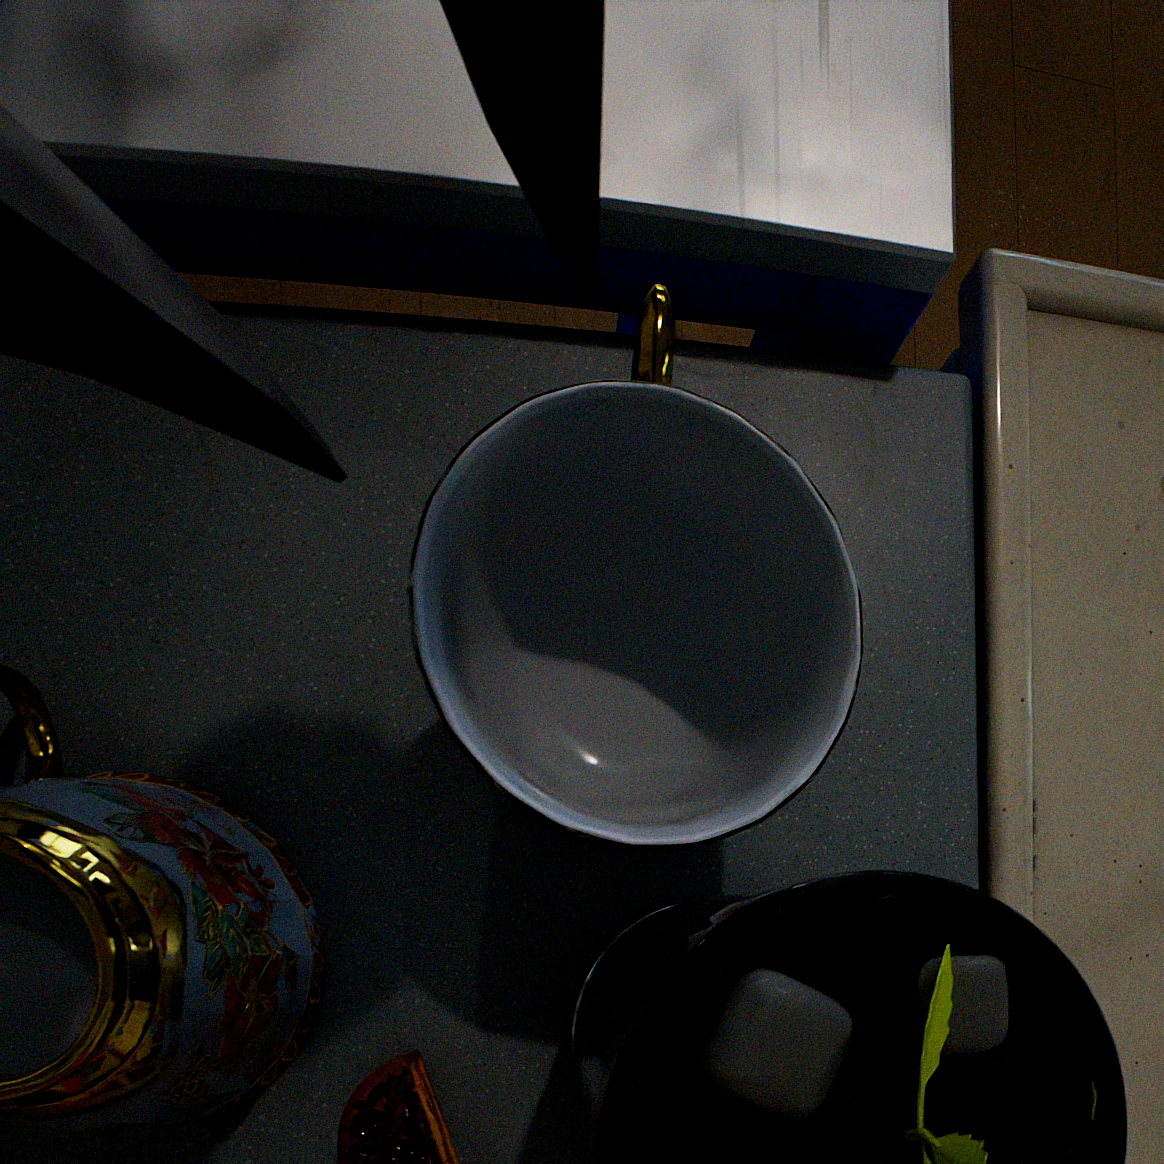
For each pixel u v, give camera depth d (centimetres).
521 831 25.2
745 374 24.9
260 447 11.9
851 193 21.9
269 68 18.5
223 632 22.7
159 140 18.2
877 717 27.2
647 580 23.5
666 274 23.4
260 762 23.3
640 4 20.1
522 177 12.0
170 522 22.0
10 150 8.8
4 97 17.4
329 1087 24.9
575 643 23.7
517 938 25.6
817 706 20.3
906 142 22.1
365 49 18.9
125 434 21.5
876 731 27.3
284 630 23.0
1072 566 28.4
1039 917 29.8
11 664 21.6
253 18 18.3
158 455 21.7
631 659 24.2
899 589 26.8
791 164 21.5
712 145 21.0
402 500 23.3
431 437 23.2
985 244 113.8
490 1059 25.8
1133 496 28.6
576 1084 26.5
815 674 20.7
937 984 12.7
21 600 21.4
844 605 19.4
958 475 26.8
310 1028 24.5
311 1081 24.7
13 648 21.6
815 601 20.2
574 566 22.6
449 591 18.4
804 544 19.6
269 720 23.2
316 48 18.7
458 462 16.9
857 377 25.6
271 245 21.5
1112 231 117.6
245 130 18.6
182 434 21.8
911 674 27.3
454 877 24.9
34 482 21.1
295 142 18.9
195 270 22.1
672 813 22.9
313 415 22.5
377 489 23.1
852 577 19.1
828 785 27.1
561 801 21.2
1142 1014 31.3
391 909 24.6
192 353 10.2
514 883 25.3
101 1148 23.6
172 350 10.0
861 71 21.5
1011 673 28.0
